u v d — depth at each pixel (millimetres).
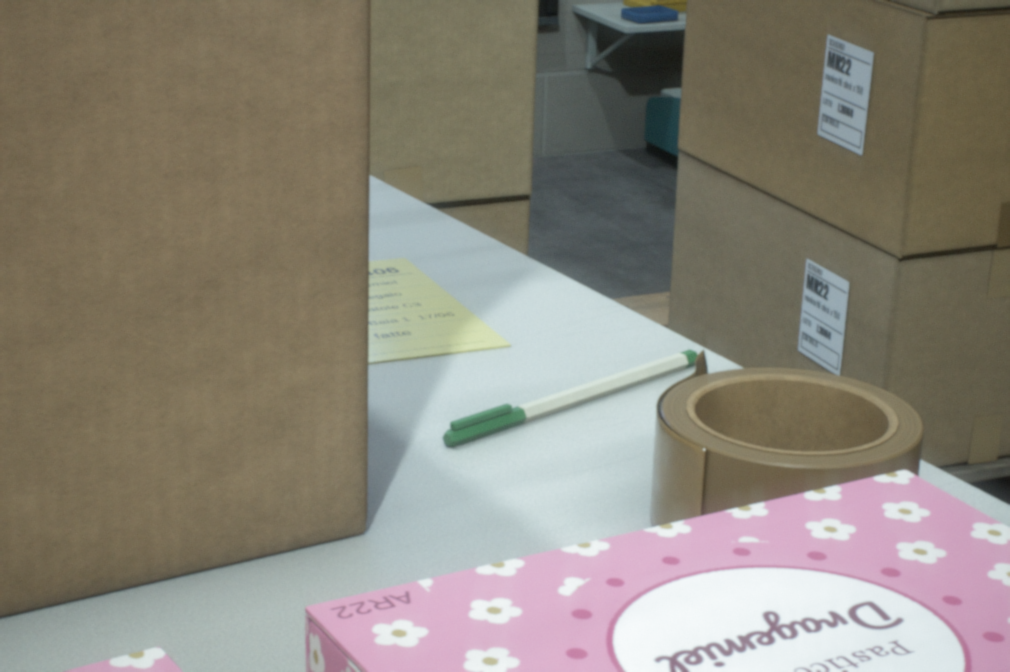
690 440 759
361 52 715
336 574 751
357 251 740
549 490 829
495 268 1109
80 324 688
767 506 630
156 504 728
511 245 2447
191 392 721
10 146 656
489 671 526
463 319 1023
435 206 2391
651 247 4036
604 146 4750
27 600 713
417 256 1125
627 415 910
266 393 738
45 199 668
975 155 2489
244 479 745
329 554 767
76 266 681
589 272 3870
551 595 568
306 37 701
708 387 809
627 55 4695
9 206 662
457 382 942
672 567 587
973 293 2572
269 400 740
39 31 649
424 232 1169
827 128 2608
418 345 985
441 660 531
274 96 701
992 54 2448
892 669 534
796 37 2652
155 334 705
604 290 3769
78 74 660
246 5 685
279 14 692
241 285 718
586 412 912
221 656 690
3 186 658
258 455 745
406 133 2332
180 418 722
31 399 688
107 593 731
